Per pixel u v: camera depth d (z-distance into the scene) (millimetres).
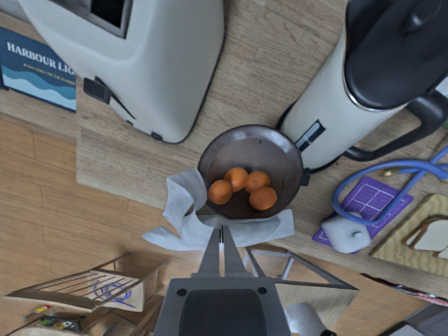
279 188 305
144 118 273
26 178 1155
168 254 1465
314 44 284
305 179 360
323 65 196
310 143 268
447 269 504
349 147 284
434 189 401
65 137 821
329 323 770
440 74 164
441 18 144
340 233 410
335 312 730
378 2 152
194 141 357
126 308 1239
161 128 294
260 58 293
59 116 654
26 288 723
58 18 165
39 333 989
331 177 391
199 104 311
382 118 200
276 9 265
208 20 221
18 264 1543
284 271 1413
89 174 394
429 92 171
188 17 192
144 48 176
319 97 206
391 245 464
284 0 260
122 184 405
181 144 361
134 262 1514
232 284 96
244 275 123
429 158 368
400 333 1792
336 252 496
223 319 61
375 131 344
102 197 1216
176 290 92
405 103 180
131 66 184
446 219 400
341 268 1519
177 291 90
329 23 272
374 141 353
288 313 678
